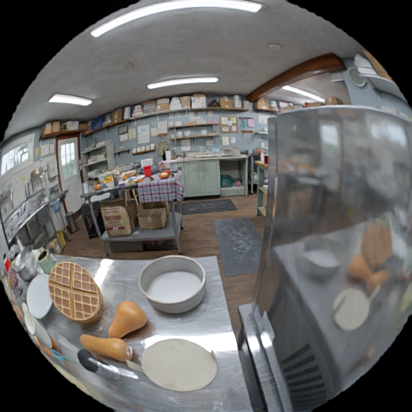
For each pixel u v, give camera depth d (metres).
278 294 0.277
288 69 1.336
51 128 1.306
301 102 2.961
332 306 0.120
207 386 0.134
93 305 0.248
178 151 3.692
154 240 1.941
